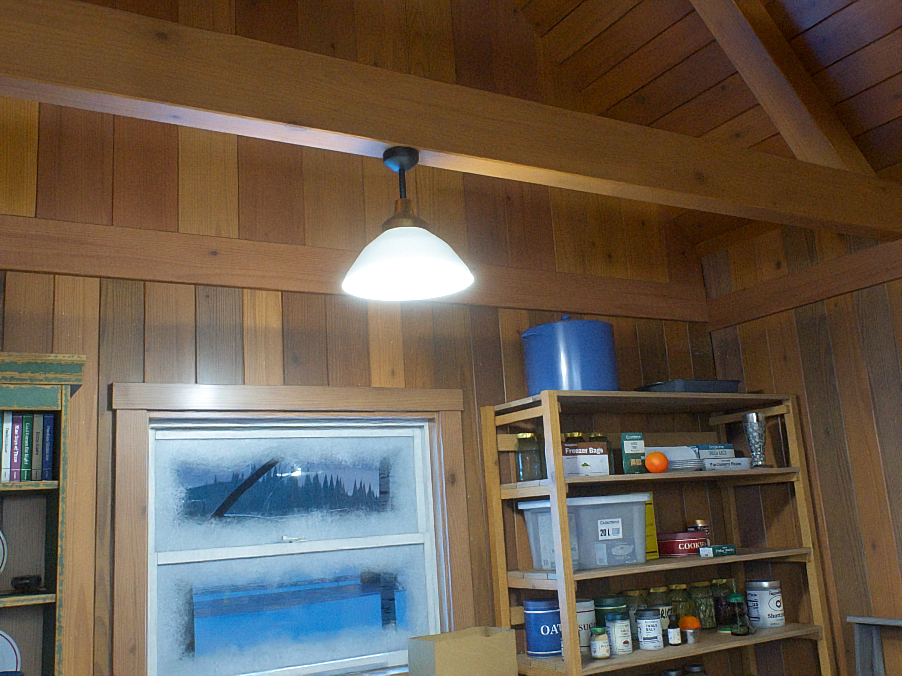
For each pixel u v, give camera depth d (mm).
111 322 2584
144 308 2643
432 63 3390
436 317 3154
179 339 2674
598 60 3594
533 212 3486
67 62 1681
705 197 2524
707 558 3037
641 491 3462
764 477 3458
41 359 2160
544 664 2818
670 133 2505
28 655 2285
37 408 2170
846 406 3254
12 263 2458
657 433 3537
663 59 3400
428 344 3114
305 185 3002
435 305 3163
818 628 3206
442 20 3460
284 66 1918
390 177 3182
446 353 3143
